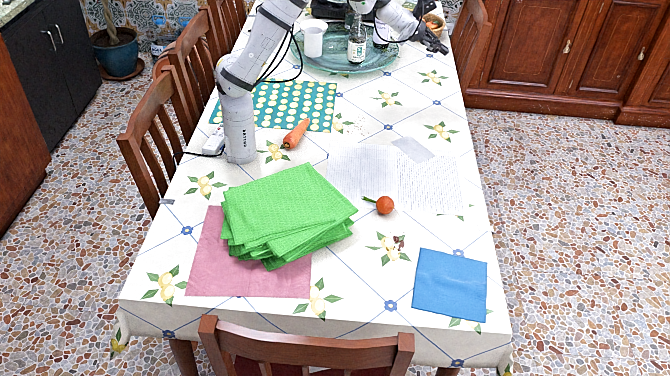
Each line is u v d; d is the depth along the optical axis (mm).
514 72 3027
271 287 1216
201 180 1487
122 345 1256
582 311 2095
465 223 1402
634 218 2520
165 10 3342
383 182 1512
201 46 1960
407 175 1540
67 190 2502
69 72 2736
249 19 2301
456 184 1519
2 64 2086
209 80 2062
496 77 3060
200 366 1851
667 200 2631
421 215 1417
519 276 2220
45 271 2132
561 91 3076
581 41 2849
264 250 1238
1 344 1872
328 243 1317
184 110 1702
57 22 2577
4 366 1808
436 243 1343
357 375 1361
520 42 2896
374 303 1195
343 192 1473
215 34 2037
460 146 1660
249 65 1322
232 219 1286
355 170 1548
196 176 1499
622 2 2670
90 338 1912
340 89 1887
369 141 1659
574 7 2722
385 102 1834
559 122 3125
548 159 2845
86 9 3374
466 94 3124
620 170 2801
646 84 2945
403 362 955
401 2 2516
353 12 2168
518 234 2407
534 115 3170
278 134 1666
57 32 2586
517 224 2456
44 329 1929
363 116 1763
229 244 1267
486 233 1377
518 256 2306
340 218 1293
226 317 1183
